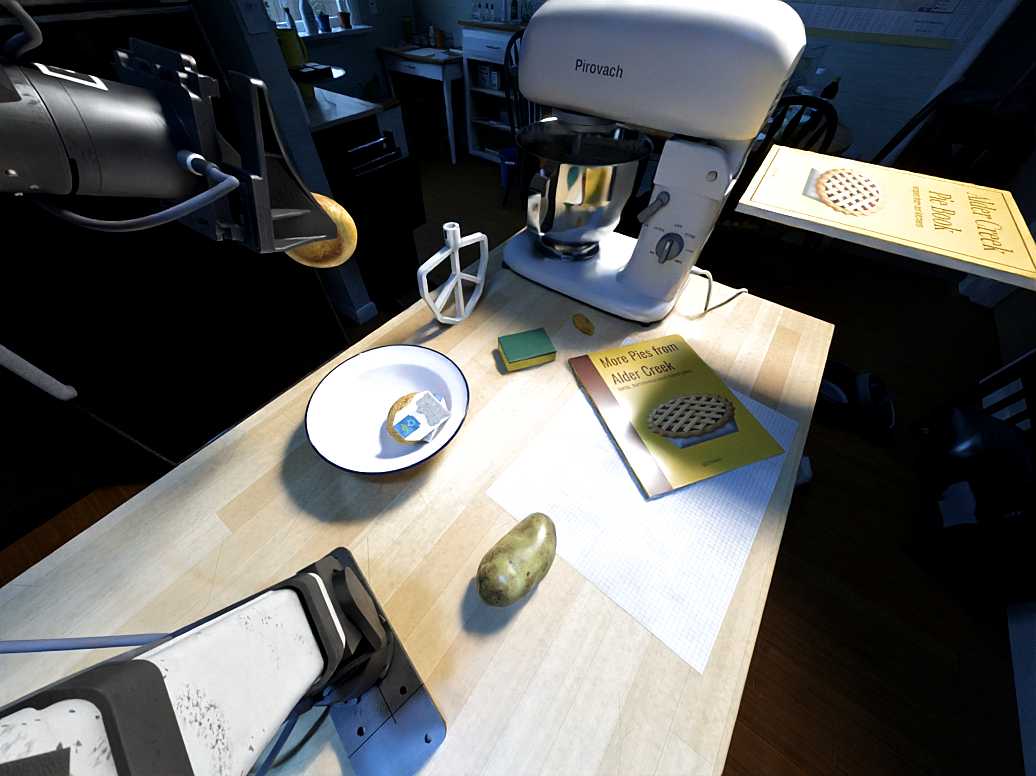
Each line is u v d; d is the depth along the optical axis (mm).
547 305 646
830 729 976
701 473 435
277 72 1174
